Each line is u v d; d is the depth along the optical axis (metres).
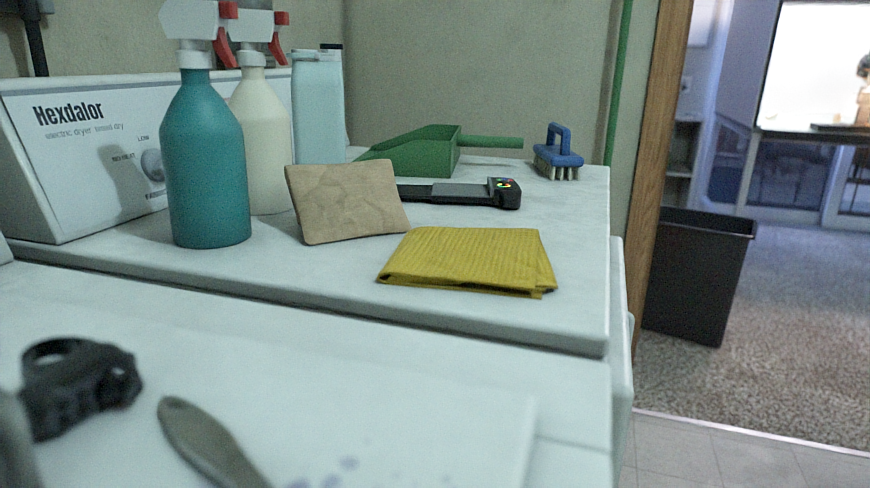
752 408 1.851
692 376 2.028
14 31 0.733
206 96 0.561
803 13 3.355
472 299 0.487
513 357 0.395
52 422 0.269
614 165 1.524
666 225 2.165
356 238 0.636
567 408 0.340
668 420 1.776
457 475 0.259
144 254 0.571
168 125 0.553
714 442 1.680
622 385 0.558
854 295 2.771
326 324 0.436
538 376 0.373
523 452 0.278
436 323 0.471
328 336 0.418
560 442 0.313
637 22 1.399
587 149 1.532
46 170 0.587
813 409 1.854
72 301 0.463
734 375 2.042
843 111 3.451
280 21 0.660
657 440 1.682
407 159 0.942
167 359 0.349
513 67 1.524
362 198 0.639
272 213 0.716
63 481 0.250
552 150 1.002
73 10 0.809
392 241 0.629
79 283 0.498
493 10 1.493
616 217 1.566
